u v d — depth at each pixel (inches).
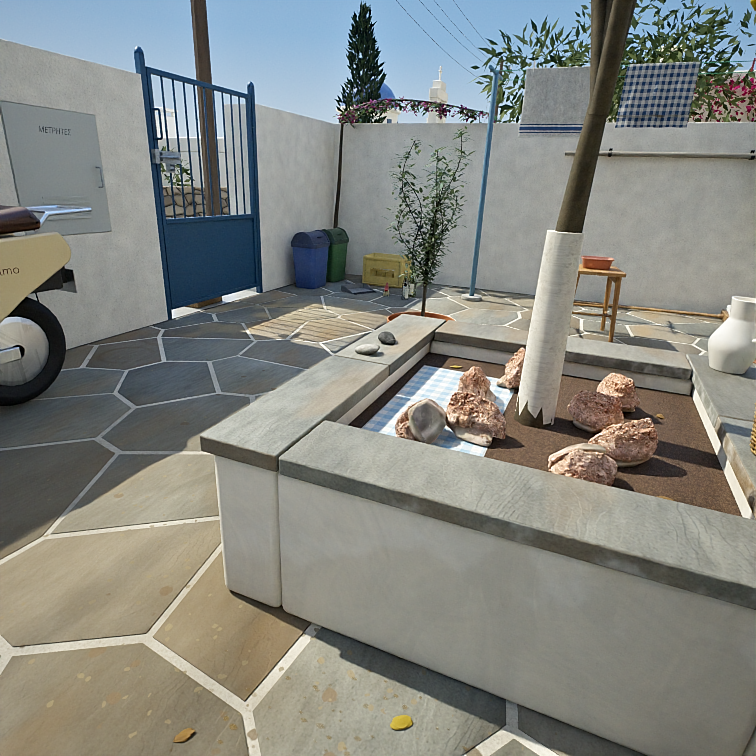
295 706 37.46
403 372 66.41
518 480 36.79
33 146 95.92
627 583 31.18
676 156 155.65
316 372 55.85
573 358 67.33
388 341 66.19
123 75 110.59
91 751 33.96
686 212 160.59
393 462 38.47
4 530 54.40
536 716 37.46
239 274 160.32
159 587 47.70
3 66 89.11
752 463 40.53
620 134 160.90
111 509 58.40
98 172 109.05
